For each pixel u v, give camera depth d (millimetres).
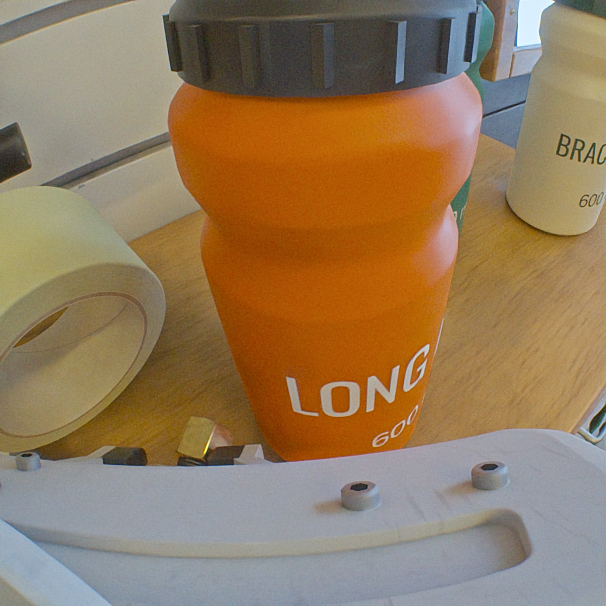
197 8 62
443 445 85
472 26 73
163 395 190
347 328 97
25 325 107
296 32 59
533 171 268
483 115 534
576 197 260
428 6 62
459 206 240
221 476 75
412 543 51
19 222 117
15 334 104
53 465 73
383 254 92
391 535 51
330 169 70
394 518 55
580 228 278
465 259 267
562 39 209
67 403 162
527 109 261
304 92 65
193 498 64
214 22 60
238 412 186
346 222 78
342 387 113
